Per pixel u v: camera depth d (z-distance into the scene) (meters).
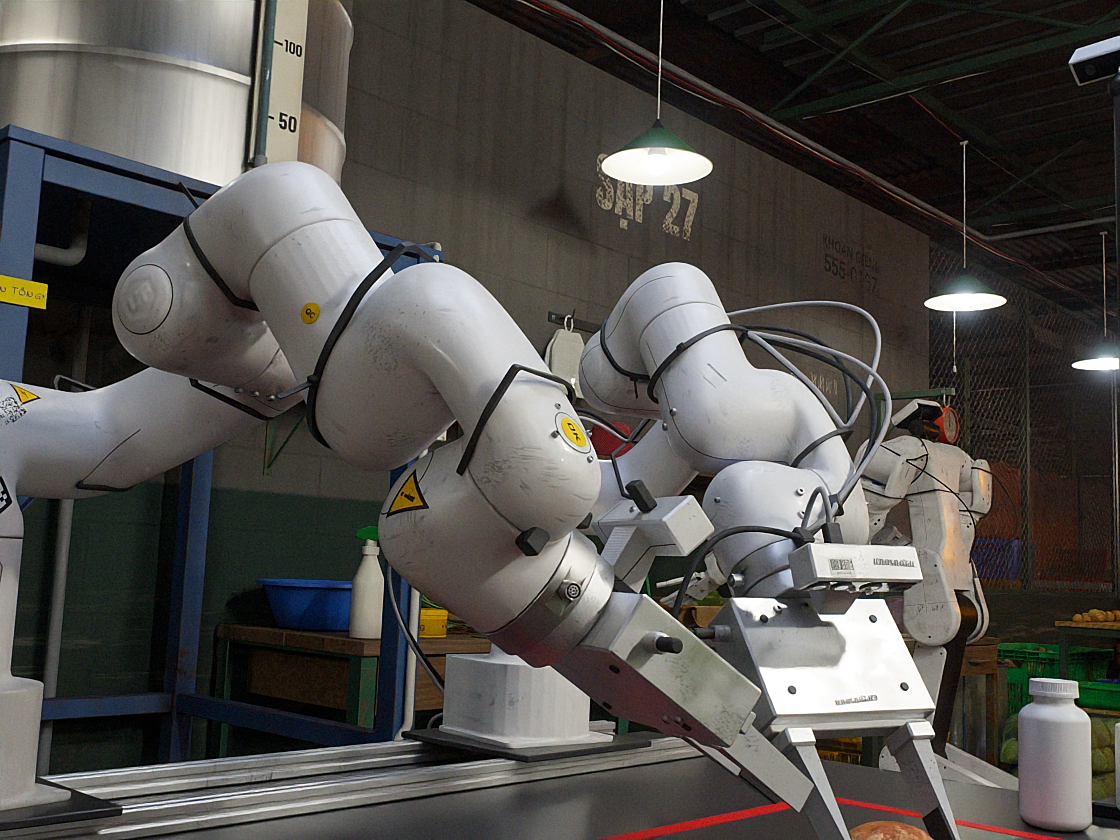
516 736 1.125
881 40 4.983
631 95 4.061
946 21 4.790
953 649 3.259
